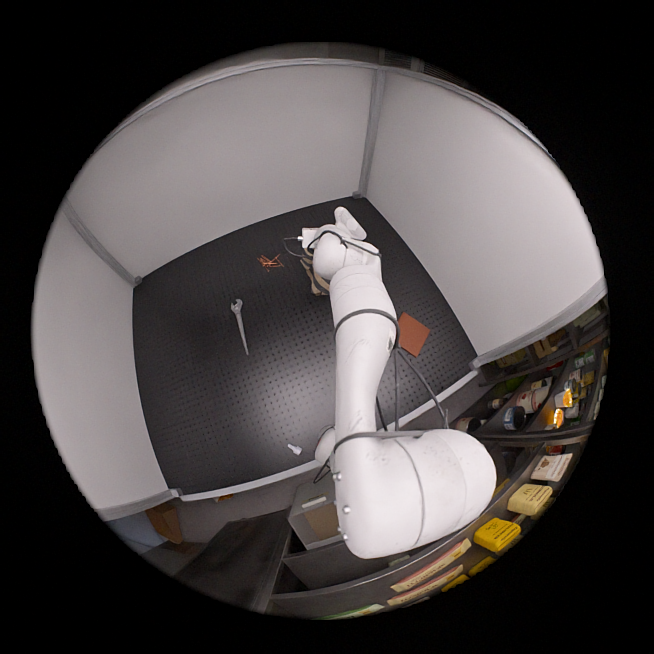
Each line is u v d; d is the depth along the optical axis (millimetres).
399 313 947
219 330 915
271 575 416
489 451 698
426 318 940
